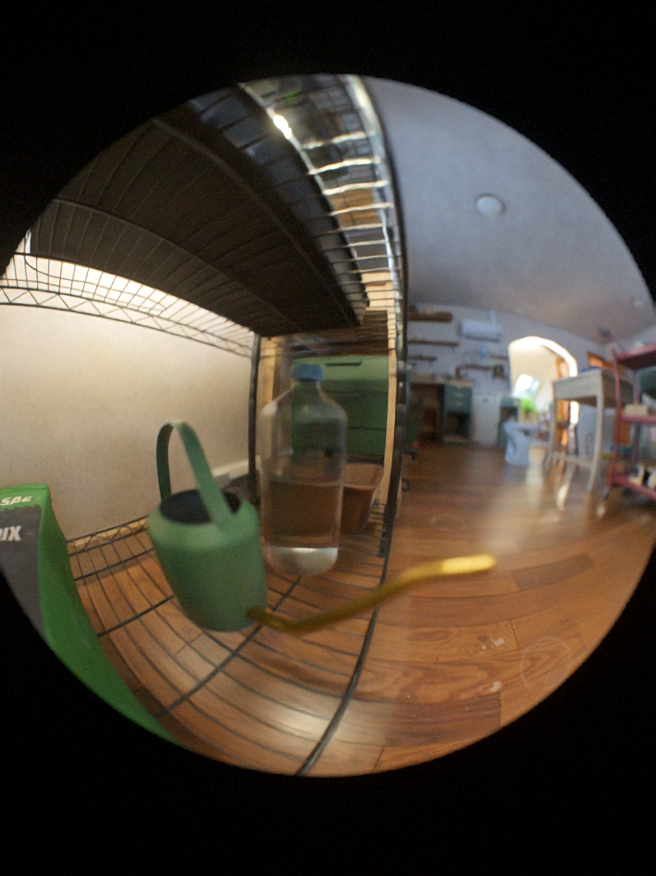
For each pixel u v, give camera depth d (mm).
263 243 156
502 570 287
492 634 131
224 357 575
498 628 136
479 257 1392
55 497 122
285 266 203
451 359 2850
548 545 282
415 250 1676
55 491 125
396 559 435
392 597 67
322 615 89
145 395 347
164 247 119
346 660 164
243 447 696
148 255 118
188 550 102
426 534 538
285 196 96
